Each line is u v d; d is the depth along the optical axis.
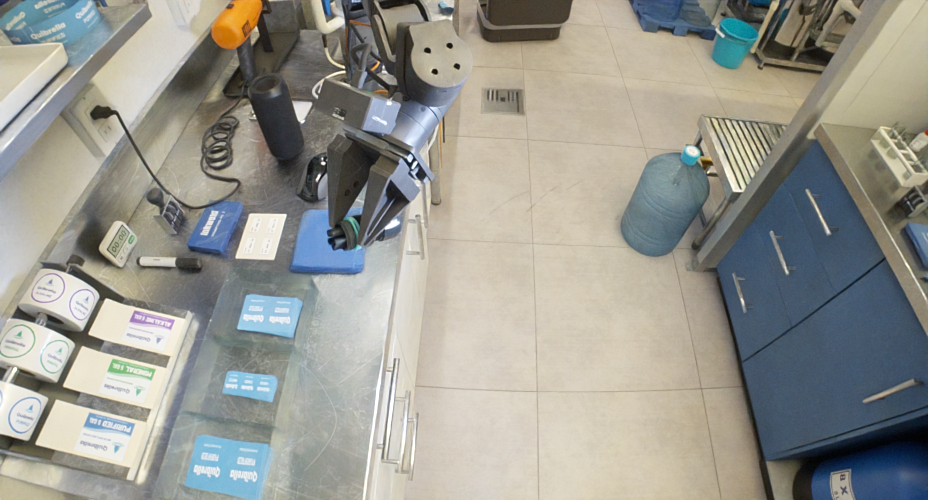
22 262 0.574
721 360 1.488
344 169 0.478
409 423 1.220
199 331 0.665
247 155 0.919
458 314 1.609
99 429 0.521
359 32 0.789
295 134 0.877
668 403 1.396
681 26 2.865
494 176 2.034
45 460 0.482
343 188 0.490
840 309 0.965
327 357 0.653
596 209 1.927
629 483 1.235
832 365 0.967
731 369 1.464
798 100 2.527
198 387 0.607
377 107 0.399
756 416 1.251
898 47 0.886
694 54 2.786
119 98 0.773
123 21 0.512
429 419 1.367
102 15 0.527
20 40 0.446
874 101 1.017
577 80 2.517
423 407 1.391
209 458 0.538
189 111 0.985
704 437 1.317
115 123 0.732
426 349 1.521
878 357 0.831
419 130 0.483
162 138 0.892
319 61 1.141
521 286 1.687
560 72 2.560
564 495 1.218
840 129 1.039
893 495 0.784
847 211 0.968
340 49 1.174
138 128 0.811
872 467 0.861
